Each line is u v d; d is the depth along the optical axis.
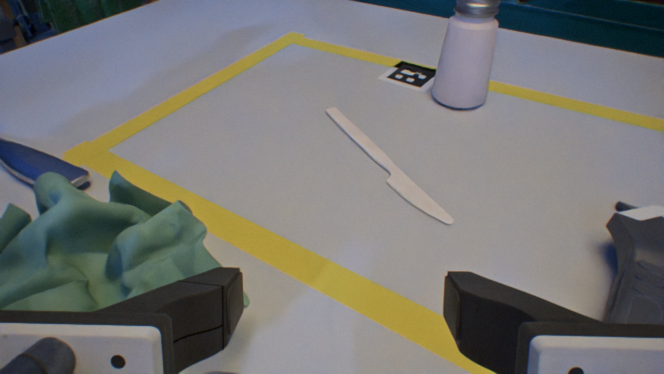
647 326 0.089
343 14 0.682
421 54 0.563
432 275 0.290
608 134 0.416
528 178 0.367
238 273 0.158
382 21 0.656
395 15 0.676
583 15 0.747
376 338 0.256
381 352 0.249
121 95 0.488
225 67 0.541
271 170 0.380
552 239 0.314
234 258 0.304
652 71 0.516
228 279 0.147
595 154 0.391
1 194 0.360
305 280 0.288
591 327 0.089
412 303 0.273
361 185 0.363
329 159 0.391
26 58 0.569
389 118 0.443
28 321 0.091
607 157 0.388
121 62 0.556
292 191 0.358
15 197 0.357
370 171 0.377
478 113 0.448
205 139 0.418
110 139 0.420
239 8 0.711
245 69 0.535
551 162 0.383
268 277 0.291
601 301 0.273
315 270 0.295
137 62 0.555
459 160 0.387
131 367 0.086
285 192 0.357
